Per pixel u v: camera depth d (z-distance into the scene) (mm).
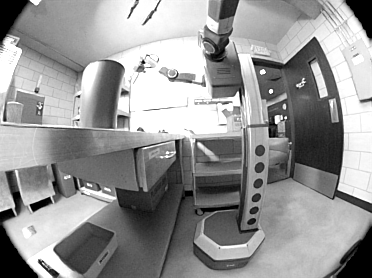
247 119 541
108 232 407
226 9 189
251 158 505
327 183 603
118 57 1675
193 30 1422
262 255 388
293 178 1338
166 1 820
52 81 1108
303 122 1159
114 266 233
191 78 796
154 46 1612
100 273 153
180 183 1542
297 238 366
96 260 184
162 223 670
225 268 348
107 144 171
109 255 281
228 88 541
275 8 637
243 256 342
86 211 858
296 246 302
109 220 603
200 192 1348
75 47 1057
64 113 1571
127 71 1643
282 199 981
